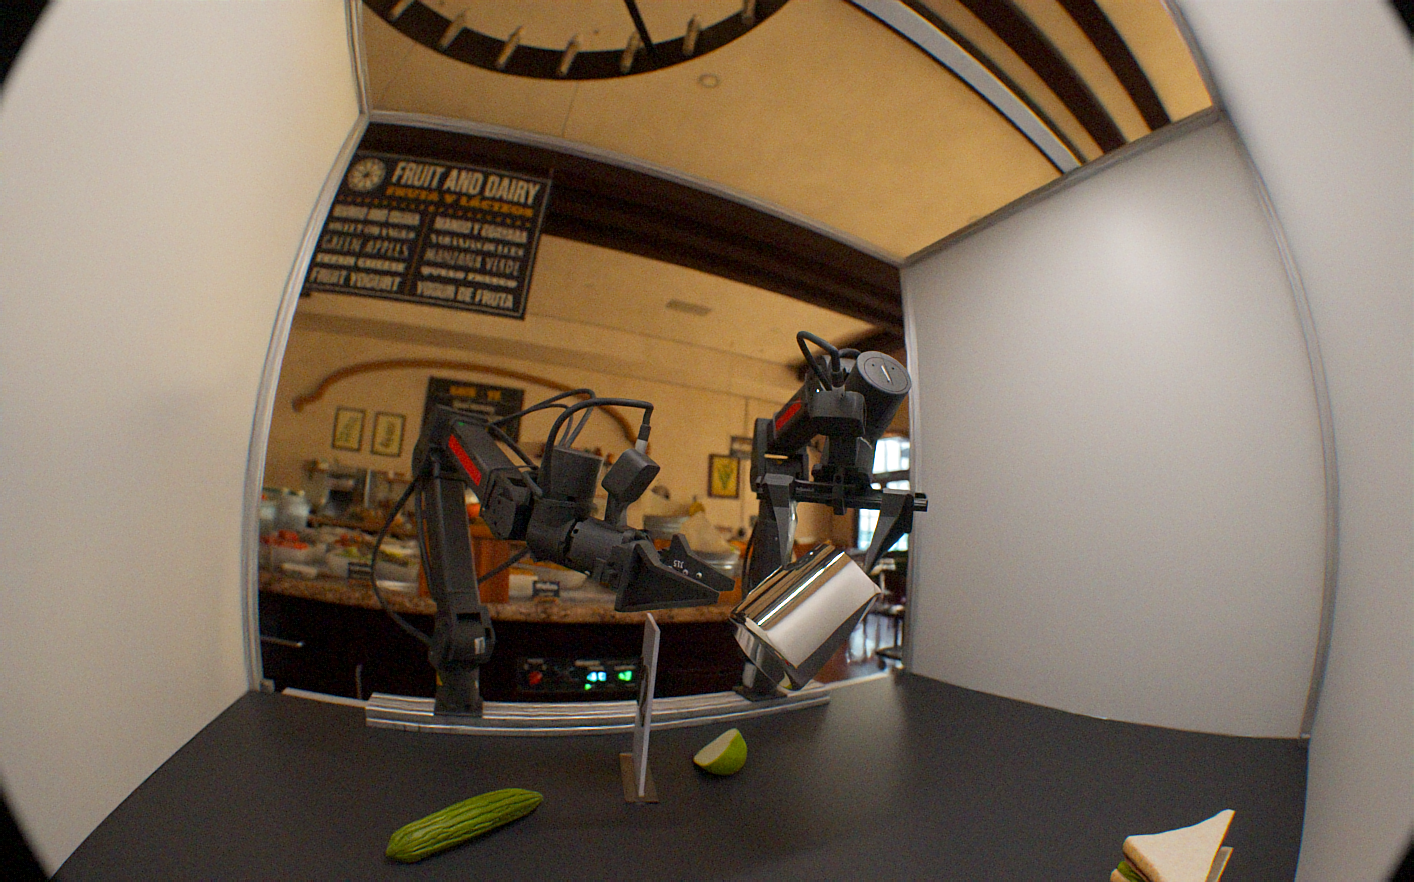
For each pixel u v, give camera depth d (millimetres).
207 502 370
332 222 1593
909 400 1075
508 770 470
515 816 364
